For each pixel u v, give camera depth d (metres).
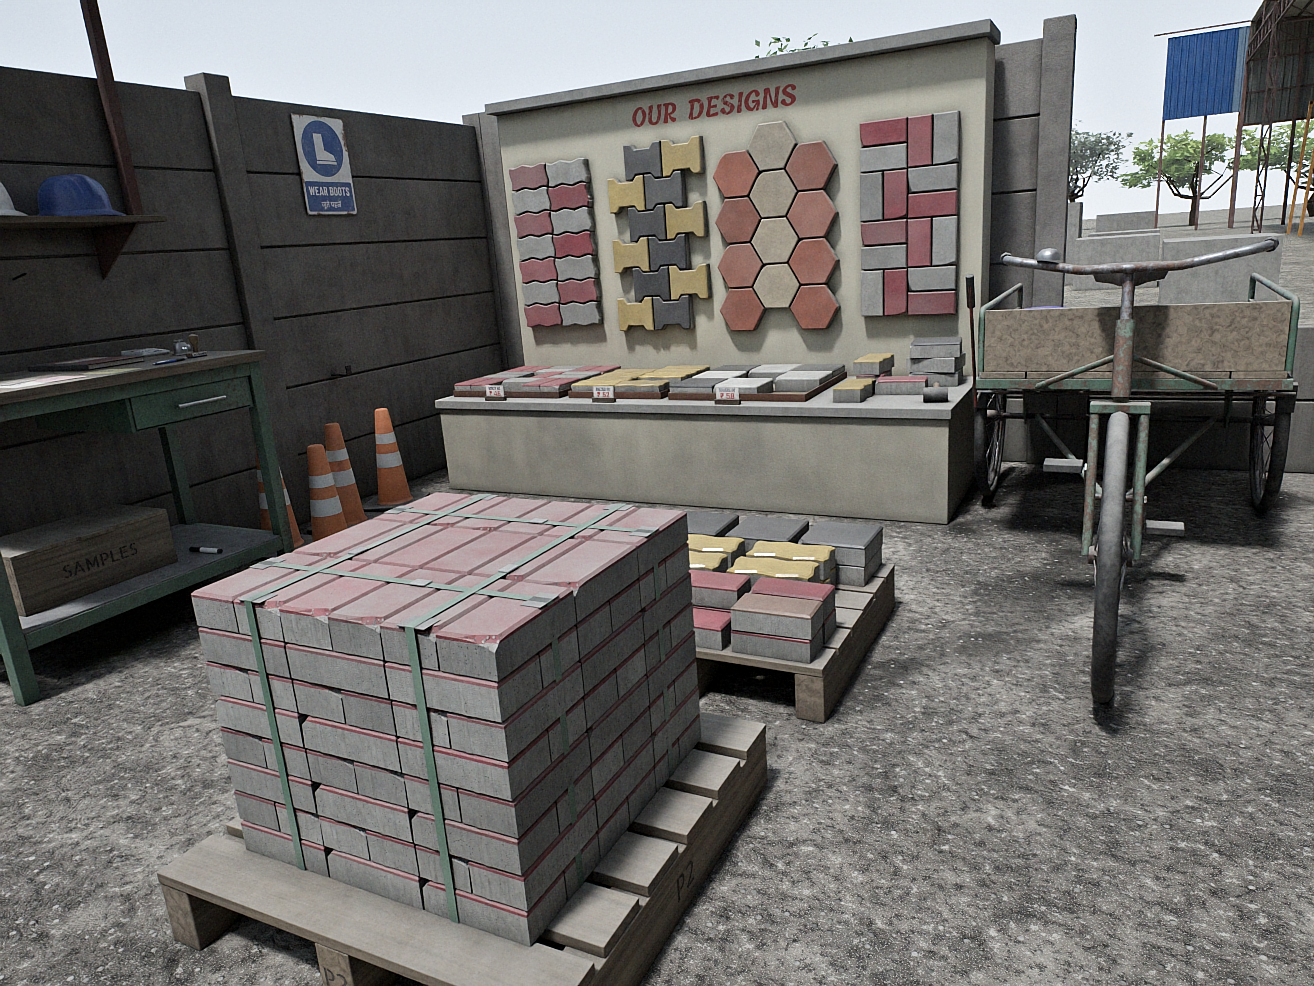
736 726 1.861
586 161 4.499
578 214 4.561
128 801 2.011
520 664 1.246
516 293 5.212
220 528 3.397
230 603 1.420
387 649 1.284
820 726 2.103
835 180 3.998
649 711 1.614
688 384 3.889
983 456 3.442
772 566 2.403
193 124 3.555
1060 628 2.510
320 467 3.432
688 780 1.688
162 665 2.704
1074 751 1.934
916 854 1.654
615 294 4.641
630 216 4.435
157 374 2.767
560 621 1.330
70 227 3.133
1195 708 2.066
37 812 1.997
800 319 4.187
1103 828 1.688
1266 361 2.634
